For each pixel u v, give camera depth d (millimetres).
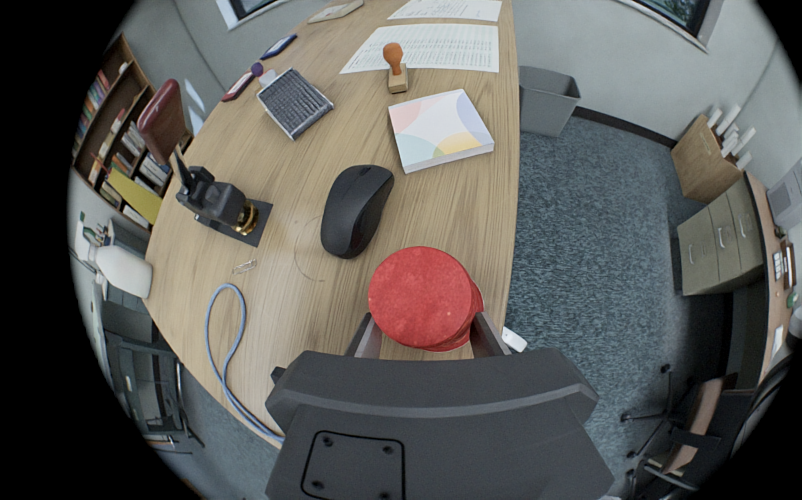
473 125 274
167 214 280
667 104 1079
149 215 708
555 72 1192
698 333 797
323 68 395
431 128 276
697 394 366
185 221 267
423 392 58
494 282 217
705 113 935
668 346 822
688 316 866
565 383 57
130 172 584
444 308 107
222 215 192
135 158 654
